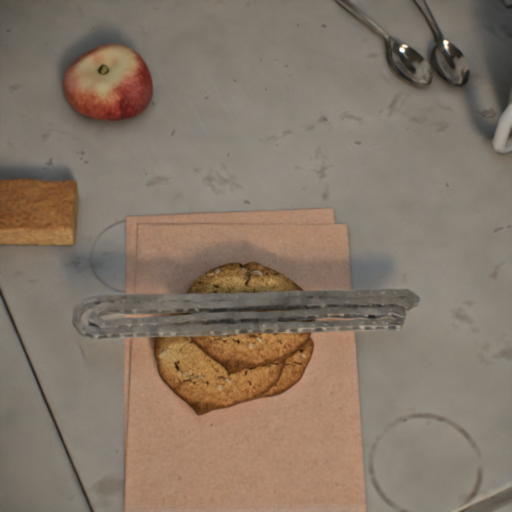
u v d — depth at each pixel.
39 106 0.901
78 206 0.854
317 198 0.867
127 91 0.873
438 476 0.757
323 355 0.797
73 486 0.743
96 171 0.871
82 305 0.745
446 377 0.795
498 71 0.939
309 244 0.842
